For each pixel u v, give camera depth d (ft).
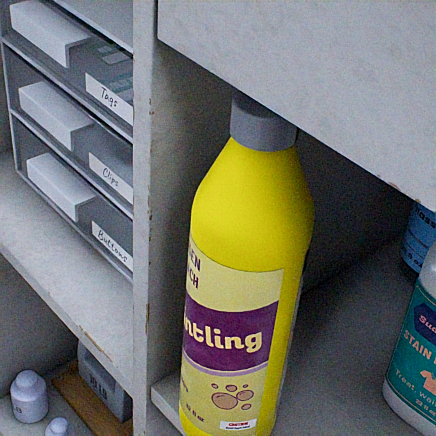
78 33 2.052
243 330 1.565
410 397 1.915
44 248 2.524
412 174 1.021
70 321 2.303
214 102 1.580
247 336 1.577
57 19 2.109
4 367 3.626
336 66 1.053
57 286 2.390
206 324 1.594
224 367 1.646
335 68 1.056
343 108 1.073
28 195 2.738
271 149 1.353
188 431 1.873
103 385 3.600
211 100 1.571
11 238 2.550
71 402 3.695
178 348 2.012
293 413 1.977
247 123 1.331
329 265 2.353
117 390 3.508
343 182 2.131
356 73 1.030
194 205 1.499
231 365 1.638
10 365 3.648
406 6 0.927
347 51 1.028
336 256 2.352
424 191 1.016
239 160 1.388
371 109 1.034
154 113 1.479
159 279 1.787
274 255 1.443
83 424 3.648
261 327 1.566
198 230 1.480
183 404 1.842
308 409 1.991
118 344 2.223
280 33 1.114
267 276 1.472
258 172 1.380
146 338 1.888
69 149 2.215
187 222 1.741
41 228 2.601
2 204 2.687
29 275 2.437
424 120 0.971
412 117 0.984
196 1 1.237
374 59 0.997
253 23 1.151
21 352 3.651
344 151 1.104
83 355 3.677
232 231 1.421
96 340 2.229
